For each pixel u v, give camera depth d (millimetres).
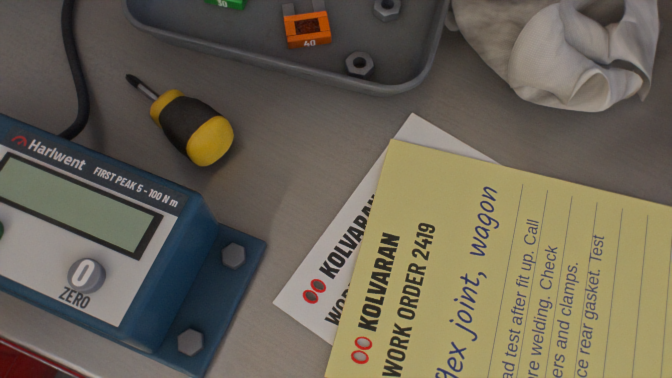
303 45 408
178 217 304
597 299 344
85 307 287
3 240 300
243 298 351
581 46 359
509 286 347
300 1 425
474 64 409
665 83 401
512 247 356
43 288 291
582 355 332
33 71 411
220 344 341
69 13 422
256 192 375
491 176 373
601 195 367
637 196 371
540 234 358
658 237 357
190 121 358
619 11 395
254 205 372
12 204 306
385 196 369
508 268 351
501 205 366
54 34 422
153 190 309
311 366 336
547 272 350
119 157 386
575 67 343
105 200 306
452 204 366
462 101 398
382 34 414
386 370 330
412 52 407
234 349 340
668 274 348
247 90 403
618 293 345
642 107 395
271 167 382
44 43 419
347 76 371
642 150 383
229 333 343
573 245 356
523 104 397
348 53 408
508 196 368
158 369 336
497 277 349
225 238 357
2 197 308
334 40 412
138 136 391
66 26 416
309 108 397
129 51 416
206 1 423
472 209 365
